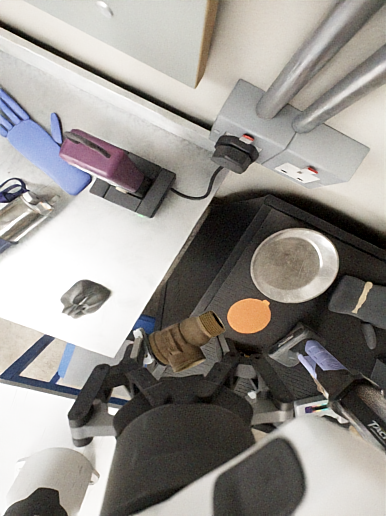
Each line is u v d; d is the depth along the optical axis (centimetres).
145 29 18.7
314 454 7.2
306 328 47.9
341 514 6.5
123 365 21.7
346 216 56.3
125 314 49.3
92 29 21.8
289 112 25.8
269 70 22.3
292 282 49.1
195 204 46.0
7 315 48.1
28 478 57.4
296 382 54.1
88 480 62.1
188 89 31.8
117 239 46.5
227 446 12.0
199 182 45.3
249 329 51.0
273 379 19.4
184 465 10.8
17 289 47.2
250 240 46.8
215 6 15.7
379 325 49.9
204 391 17.4
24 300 47.7
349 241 47.8
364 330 50.1
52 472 58.1
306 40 15.6
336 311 48.6
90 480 64.6
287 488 6.9
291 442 8.0
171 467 10.8
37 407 60.7
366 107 21.5
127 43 21.5
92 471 64.2
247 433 13.9
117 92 36.5
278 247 47.6
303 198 57.5
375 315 48.9
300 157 26.9
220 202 128.4
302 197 57.1
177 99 36.0
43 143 41.8
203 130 38.1
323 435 7.4
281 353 49.3
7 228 40.1
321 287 47.5
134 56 23.1
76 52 35.3
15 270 46.6
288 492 6.9
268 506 7.0
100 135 43.0
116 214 45.6
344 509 6.5
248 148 29.0
